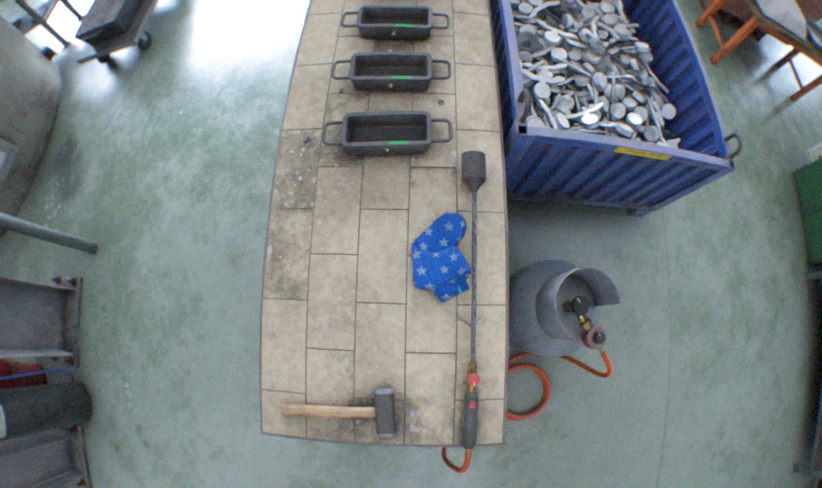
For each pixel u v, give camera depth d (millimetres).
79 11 1742
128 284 1411
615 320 1430
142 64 1615
